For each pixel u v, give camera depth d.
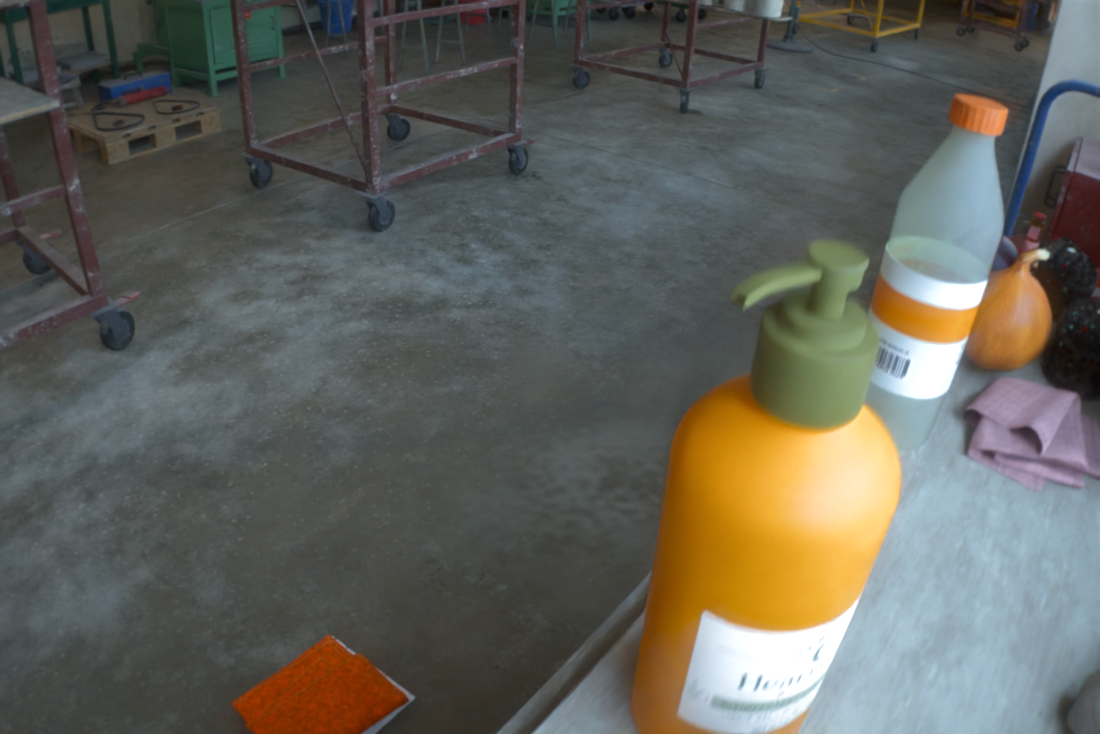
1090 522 0.453
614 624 0.413
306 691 1.244
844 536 0.225
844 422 0.227
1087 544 0.436
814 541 0.225
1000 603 0.398
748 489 0.229
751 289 0.203
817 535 0.224
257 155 3.044
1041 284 0.696
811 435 0.230
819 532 0.224
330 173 2.804
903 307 0.459
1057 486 0.483
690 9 4.033
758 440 0.234
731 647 0.259
